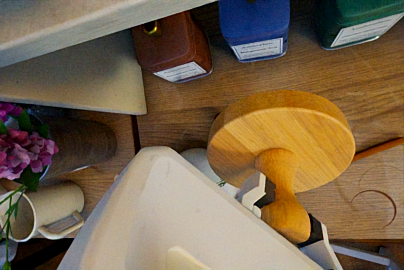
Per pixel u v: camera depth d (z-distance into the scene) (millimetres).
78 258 63
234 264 91
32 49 153
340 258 1215
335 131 160
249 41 332
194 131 466
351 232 392
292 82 410
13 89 246
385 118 372
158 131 489
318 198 405
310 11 397
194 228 90
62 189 547
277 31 307
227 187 358
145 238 74
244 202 128
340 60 387
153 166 92
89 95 346
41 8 135
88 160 481
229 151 188
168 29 342
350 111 386
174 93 475
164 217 84
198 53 371
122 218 70
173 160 103
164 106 483
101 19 129
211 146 186
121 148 553
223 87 446
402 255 1136
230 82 441
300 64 405
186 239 85
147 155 95
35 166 295
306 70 403
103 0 123
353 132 386
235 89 439
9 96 242
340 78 388
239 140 177
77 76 329
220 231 96
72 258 69
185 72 412
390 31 366
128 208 74
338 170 190
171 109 479
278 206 148
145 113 490
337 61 388
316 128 159
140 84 483
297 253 118
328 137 164
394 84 367
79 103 327
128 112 443
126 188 78
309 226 147
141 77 490
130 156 547
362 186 385
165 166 98
